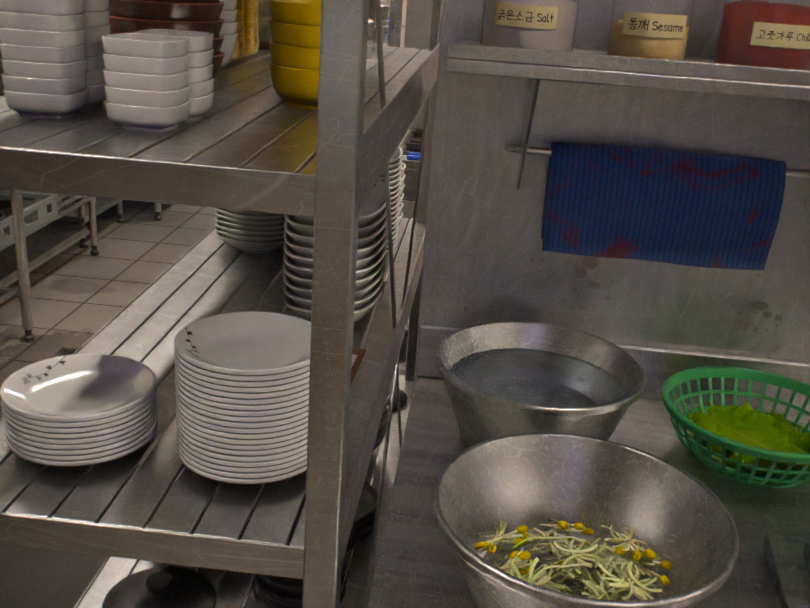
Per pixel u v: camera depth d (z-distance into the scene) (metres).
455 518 0.913
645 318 1.316
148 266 4.326
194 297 1.414
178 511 0.877
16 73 0.834
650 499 0.964
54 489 0.898
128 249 4.544
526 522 0.995
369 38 1.550
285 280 1.302
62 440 0.902
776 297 1.286
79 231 4.275
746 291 1.287
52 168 0.731
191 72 0.867
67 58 0.838
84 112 0.900
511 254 1.301
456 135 1.250
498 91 1.224
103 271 4.218
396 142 1.001
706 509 0.904
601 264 1.294
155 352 1.214
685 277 1.289
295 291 1.283
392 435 1.803
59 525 0.852
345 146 0.698
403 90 1.023
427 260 1.315
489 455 0.975
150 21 0.976
